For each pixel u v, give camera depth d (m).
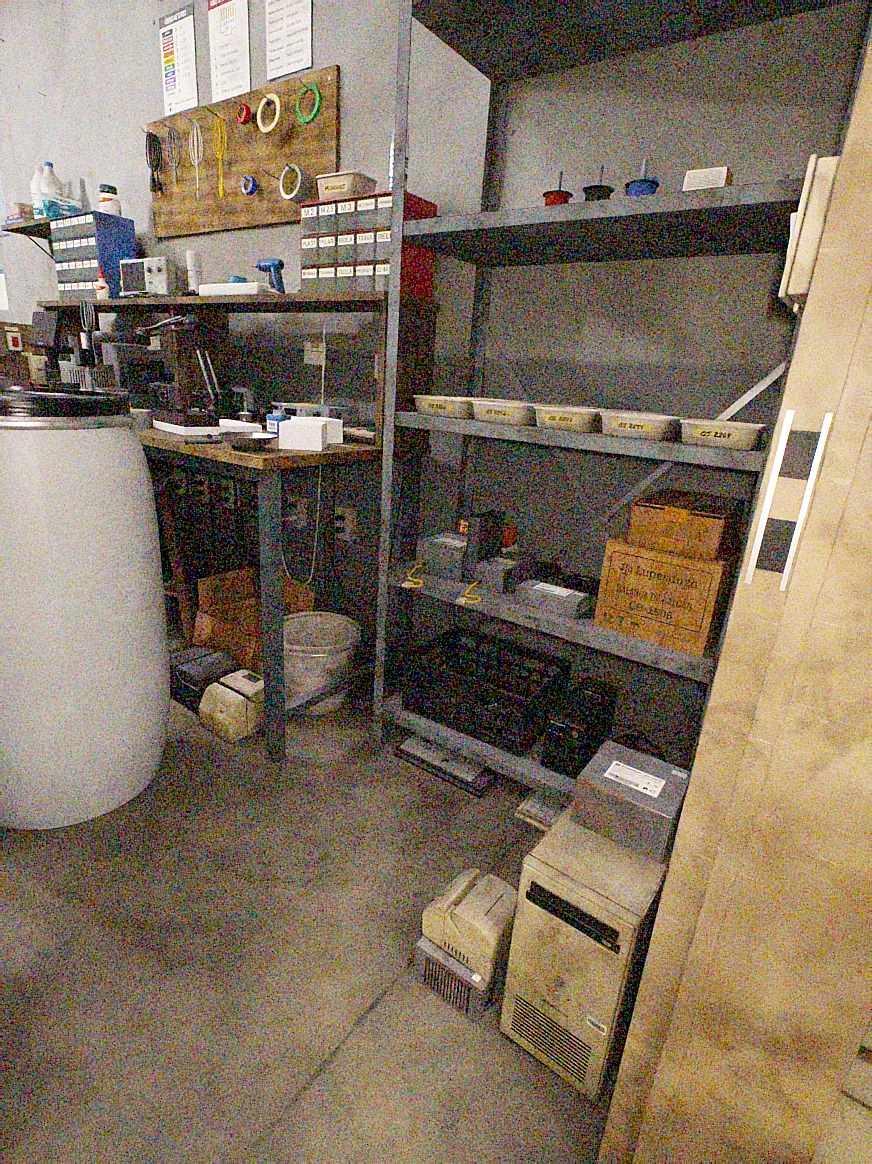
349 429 1.805
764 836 0.586
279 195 2.059
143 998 1.040
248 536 2.620
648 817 0.910
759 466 1.054
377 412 1.675
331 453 1.535
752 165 1.288
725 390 1.415
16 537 1.139
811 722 0.538
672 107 1.349
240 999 1.050
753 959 0.621
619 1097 0.771
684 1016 0.673
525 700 1.526
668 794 0.940
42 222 2.652
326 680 1.878
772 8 1.166
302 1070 0.950
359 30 1.758
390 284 1.413
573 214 1.141
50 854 1.324
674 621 1.258
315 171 1.947
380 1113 0.902
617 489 1.619
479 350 1.754
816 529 0.493
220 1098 0.906
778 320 1.323
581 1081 0.928
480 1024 1.036
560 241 1.316
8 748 1.265
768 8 1.166
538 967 0.930
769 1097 0.646
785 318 1.315
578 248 1.370
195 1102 0.899
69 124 2.704
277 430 1.737
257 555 2.613
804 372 0.483
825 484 0.482
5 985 1.046
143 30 2.288
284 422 1.563
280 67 1.947
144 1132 0.860
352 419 1.944
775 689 0.539
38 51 2.717
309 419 1.773
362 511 2.188
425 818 1.512
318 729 1.855
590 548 1.703
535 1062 0.984
